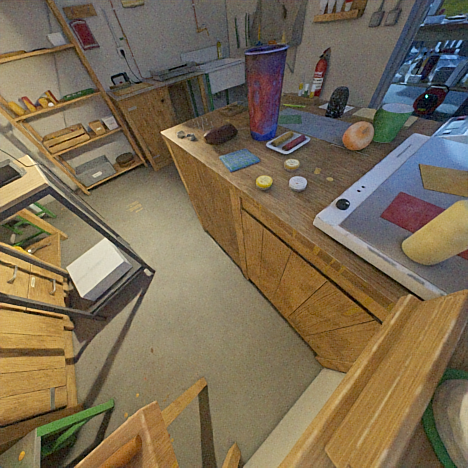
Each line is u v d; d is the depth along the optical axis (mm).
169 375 890
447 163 375
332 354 636
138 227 1614
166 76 1716
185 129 805
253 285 1136
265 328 972
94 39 1529
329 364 720
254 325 989
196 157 620
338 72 1515
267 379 832
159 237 1502
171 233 1513
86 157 2069
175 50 1970
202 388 776
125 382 893
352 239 295
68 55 1522
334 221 320
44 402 705
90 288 999
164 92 1741
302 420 608
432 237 218
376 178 378
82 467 336
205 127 788
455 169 358
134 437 344
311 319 612
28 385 692
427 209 304
